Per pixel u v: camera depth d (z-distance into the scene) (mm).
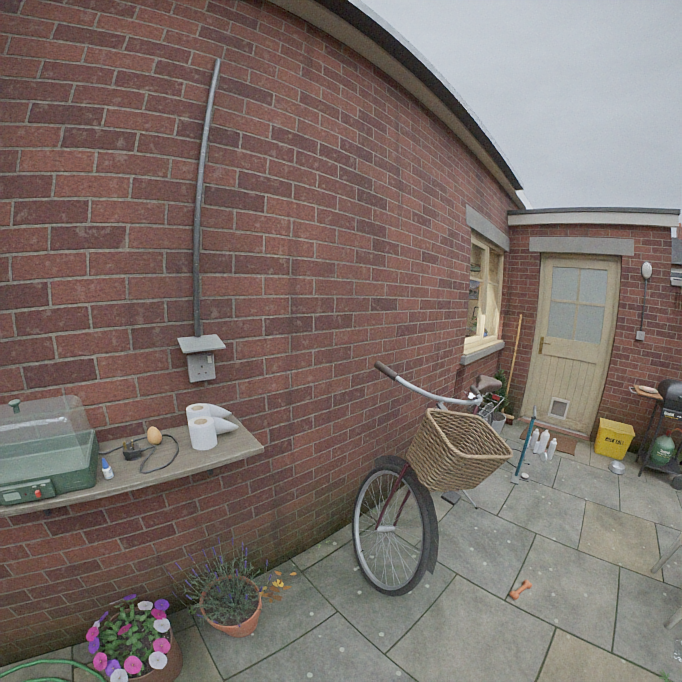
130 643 482
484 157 1947
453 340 2004
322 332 1144
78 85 385
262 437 1027
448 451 773
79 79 379
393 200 1306
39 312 484
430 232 1576
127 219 602
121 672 358
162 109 570
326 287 1118
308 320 1086
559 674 450
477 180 1996
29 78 287
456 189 1748
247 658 664
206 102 647
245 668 620
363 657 703
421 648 723
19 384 459
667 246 1454
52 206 453
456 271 1879
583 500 1435
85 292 564
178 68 548
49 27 255
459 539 1341
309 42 798
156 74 515
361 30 830
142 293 674
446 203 1670
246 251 866
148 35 443
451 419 1007
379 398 1484
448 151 1623
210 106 644
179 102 594
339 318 1193
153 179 621
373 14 747
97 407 621
